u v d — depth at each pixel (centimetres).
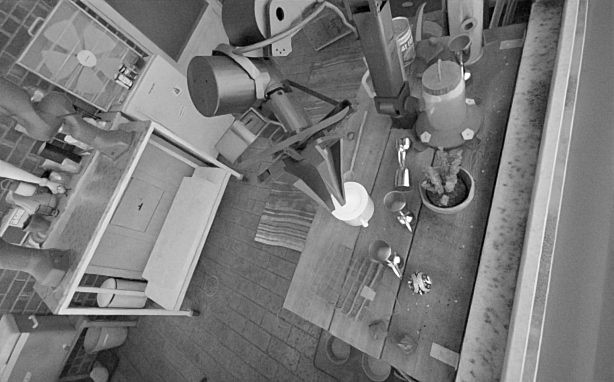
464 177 52.7
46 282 128.9
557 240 44.1
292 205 183.3
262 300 168.5
